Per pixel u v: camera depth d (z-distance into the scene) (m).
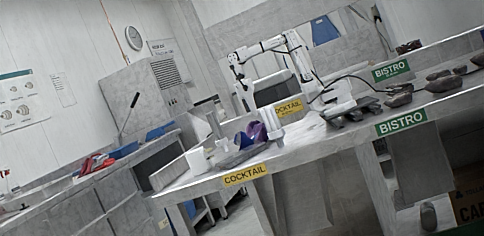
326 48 3.540
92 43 4.871
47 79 4.117
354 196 1.876
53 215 2.780
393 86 1.297
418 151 1.516
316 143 1.184
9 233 2.469
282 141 1.310
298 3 1.759
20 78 3.828
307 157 1.201
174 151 4.504
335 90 1.307
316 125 1.425
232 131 1.950
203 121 5.000
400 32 3.216
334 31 5.739
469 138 1.912
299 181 1.727
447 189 1.412
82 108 4.408
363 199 1.864
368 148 2.212
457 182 1.784
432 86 1.108
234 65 1.316
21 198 2.900
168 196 1.385
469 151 1.925
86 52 4.733
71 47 4.549
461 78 1.059
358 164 1.839
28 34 4.078
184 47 6.623
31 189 3.231
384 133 1.110
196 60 6.604
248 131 1.563
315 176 1.699
